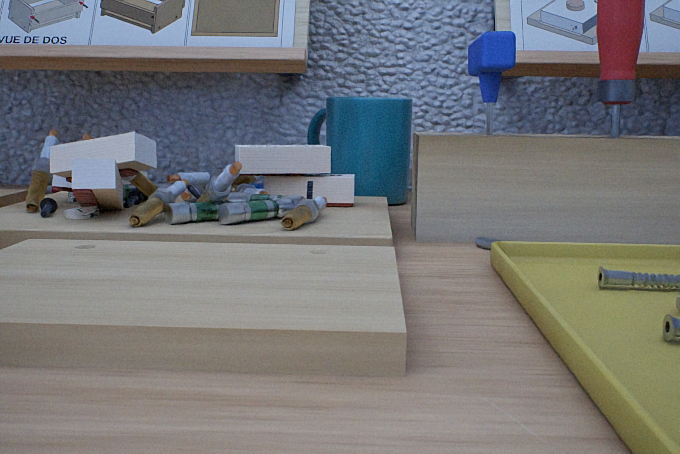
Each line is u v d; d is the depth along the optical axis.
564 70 0.608
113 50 0.613
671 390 0.233
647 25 0.622
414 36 0.777
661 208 0.492
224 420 0.213
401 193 0.684
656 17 0.624
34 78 0.799
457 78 0.782
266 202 0.481
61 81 0.798
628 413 0.195
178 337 0.251
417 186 0.496
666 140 0.485
